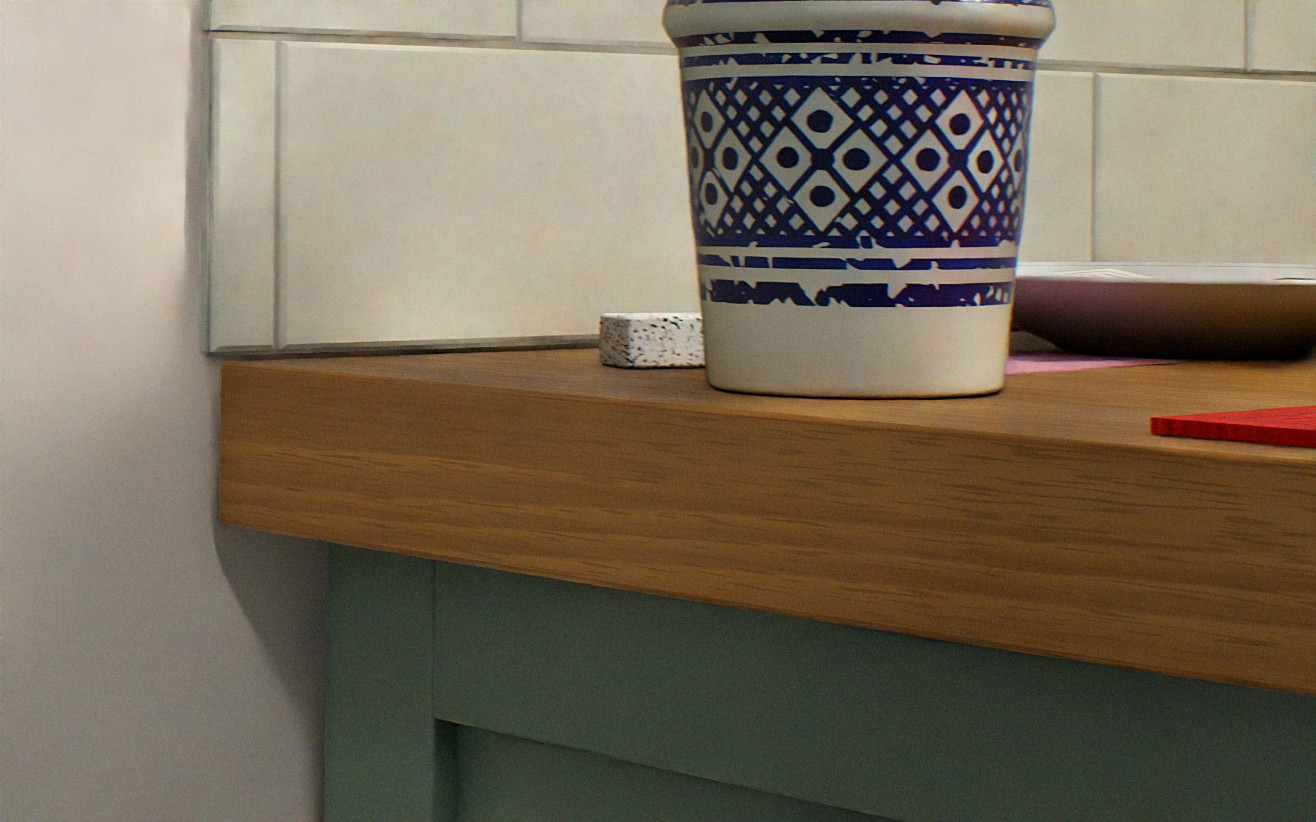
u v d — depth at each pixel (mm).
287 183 758
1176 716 550
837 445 579
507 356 770
